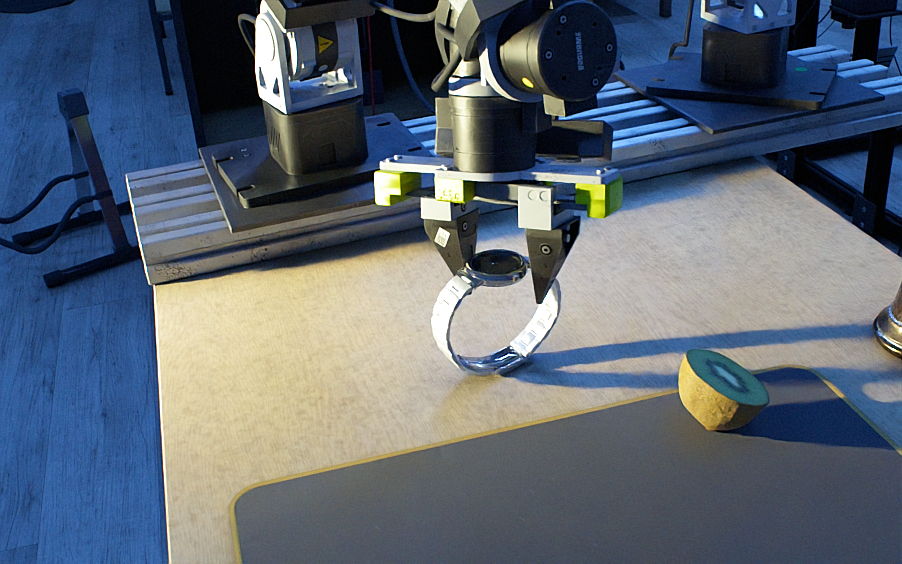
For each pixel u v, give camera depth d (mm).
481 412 703
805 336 758
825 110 1034
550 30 575
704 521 592
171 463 675
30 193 3025
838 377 710
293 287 873
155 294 879
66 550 1686
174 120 3499
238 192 916
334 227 931
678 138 1009
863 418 664
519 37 592
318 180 928
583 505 610
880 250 863
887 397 687
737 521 590
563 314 807
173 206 937
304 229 924
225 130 2450
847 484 611
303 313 834
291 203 910
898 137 2897
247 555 592
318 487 640
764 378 709
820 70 1103
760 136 1050
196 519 626
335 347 786
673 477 627
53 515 1764
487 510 612
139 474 1848
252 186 928
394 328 805
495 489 628
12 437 1970
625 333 777
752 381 662
